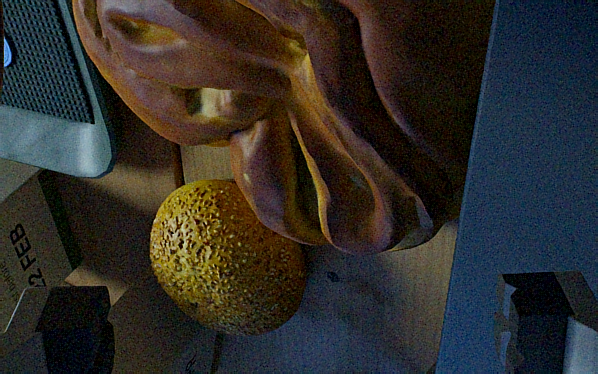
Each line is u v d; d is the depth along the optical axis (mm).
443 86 282
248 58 297
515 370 176
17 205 457
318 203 329
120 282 501
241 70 299
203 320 416
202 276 396
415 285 391
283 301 401
